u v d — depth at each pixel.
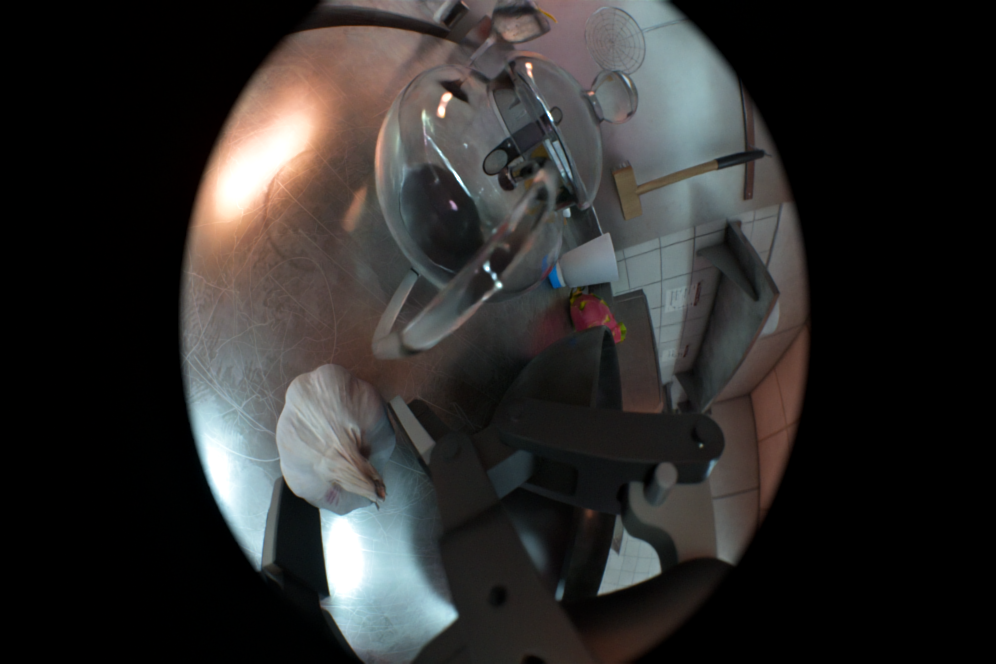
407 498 0.083
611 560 1.062
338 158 0.075
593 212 0.447
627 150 0.362
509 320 0.189
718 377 0.507
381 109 0.097
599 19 0.146
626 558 0.981
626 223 0.516
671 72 0.155
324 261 0.071
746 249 0.238
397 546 0.068
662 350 0.892
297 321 0.058
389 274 0.101
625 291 0.719
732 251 0.318
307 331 0.062
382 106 0.098
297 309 0.058
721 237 0.353
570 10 0.153
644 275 0.626
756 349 0.504
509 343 0.183
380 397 0.063
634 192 0.372
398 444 0.088
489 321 0.165
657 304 0.693
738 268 0.291
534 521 0.062
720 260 0.354
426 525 0.086
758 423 0.572
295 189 0.055
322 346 0.067
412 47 0.123
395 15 0.090
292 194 0.054
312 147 0.060
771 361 0.453
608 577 0.957
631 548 1.016
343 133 0.075
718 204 0.296
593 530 0.208
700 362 0.744
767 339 0.409
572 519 0.054
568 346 0.136
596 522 0.216
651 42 0.130
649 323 0.427
